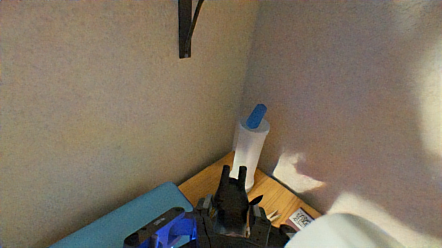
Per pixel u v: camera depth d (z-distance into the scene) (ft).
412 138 0.956
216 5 1.038
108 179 1.065
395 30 0.867
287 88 1.328
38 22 0.600
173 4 0.871
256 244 0.403
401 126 0.970
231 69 1.382
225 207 0.648
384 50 0.916
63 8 0.625
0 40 0.562
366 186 1.189
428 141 0.919
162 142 1.230
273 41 1.281
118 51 0.800
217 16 1.076
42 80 0.671
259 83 1.474
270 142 1.600
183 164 1.506
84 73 0.750
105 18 0.716
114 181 1.101
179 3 0.874
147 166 1.234
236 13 1.166
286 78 1.308
